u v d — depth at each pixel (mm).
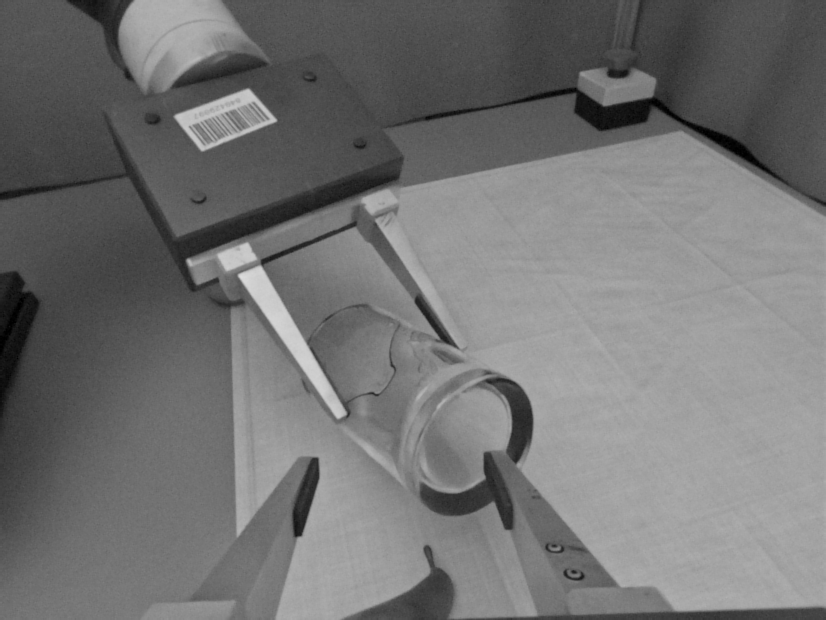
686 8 642
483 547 296
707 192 546
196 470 350
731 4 575
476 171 622
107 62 617
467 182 602
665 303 429
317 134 246
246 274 219
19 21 568
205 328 455
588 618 67
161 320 467
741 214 512
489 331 422
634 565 282
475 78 735
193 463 354
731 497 306
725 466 320
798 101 525
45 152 658
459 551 295
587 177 589
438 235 528
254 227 228
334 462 344
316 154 241
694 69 644
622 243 494
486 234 522
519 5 689
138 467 355
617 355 392
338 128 251
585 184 578
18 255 567
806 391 355
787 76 538
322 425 367
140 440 372
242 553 105
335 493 328
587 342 405
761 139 582
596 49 754
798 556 279
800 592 267
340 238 538
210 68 247
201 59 241
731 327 404
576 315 427
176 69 241
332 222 251
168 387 407
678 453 329
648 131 663
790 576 272
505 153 650
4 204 659
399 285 474
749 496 305
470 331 424
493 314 436
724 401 355
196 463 354
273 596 108
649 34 710
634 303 432
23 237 594
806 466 316
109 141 666
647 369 380
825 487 305
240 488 336
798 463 318
